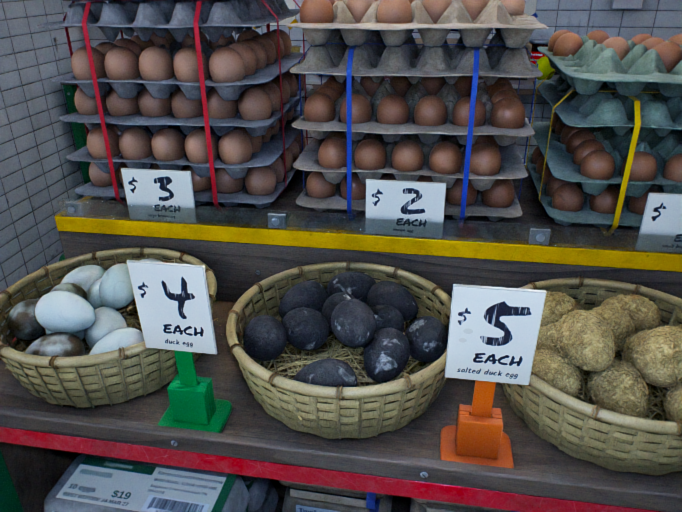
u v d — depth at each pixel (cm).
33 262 194.7
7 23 175.5
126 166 83.1
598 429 51.3
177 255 78.6
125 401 63.8
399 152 72.6
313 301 69.4
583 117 69.8
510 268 72.9
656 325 64.6
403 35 69.3
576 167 73.4
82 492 72.9
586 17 182.8
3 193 178.8
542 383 53.2
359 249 75.3
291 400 55.3
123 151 78.6
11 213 182.8
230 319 63.6
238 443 55.2
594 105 71.0
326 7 69.3
